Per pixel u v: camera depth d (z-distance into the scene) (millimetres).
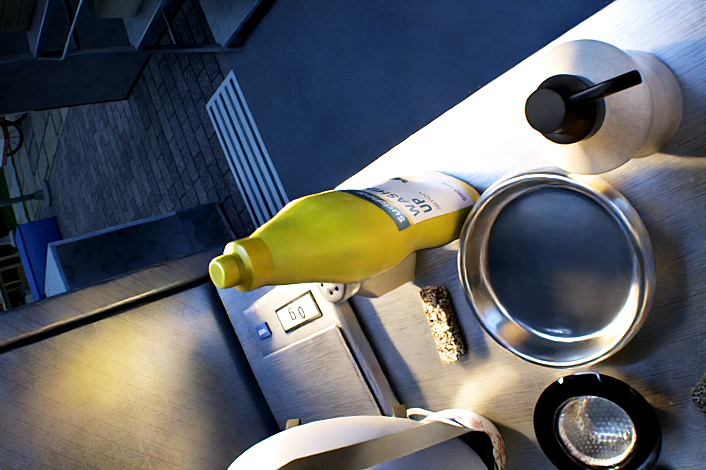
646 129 207
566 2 1108
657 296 328
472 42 1317
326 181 1848
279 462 105
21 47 1889
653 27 286
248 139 2119
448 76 1398
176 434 665
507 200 366
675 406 332
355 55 1610
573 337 355
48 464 540
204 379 724
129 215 3301
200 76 2290
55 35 1945
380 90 1577
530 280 371
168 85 2522
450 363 464
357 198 342
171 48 1758
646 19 288
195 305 759
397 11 1454
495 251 387
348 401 543
